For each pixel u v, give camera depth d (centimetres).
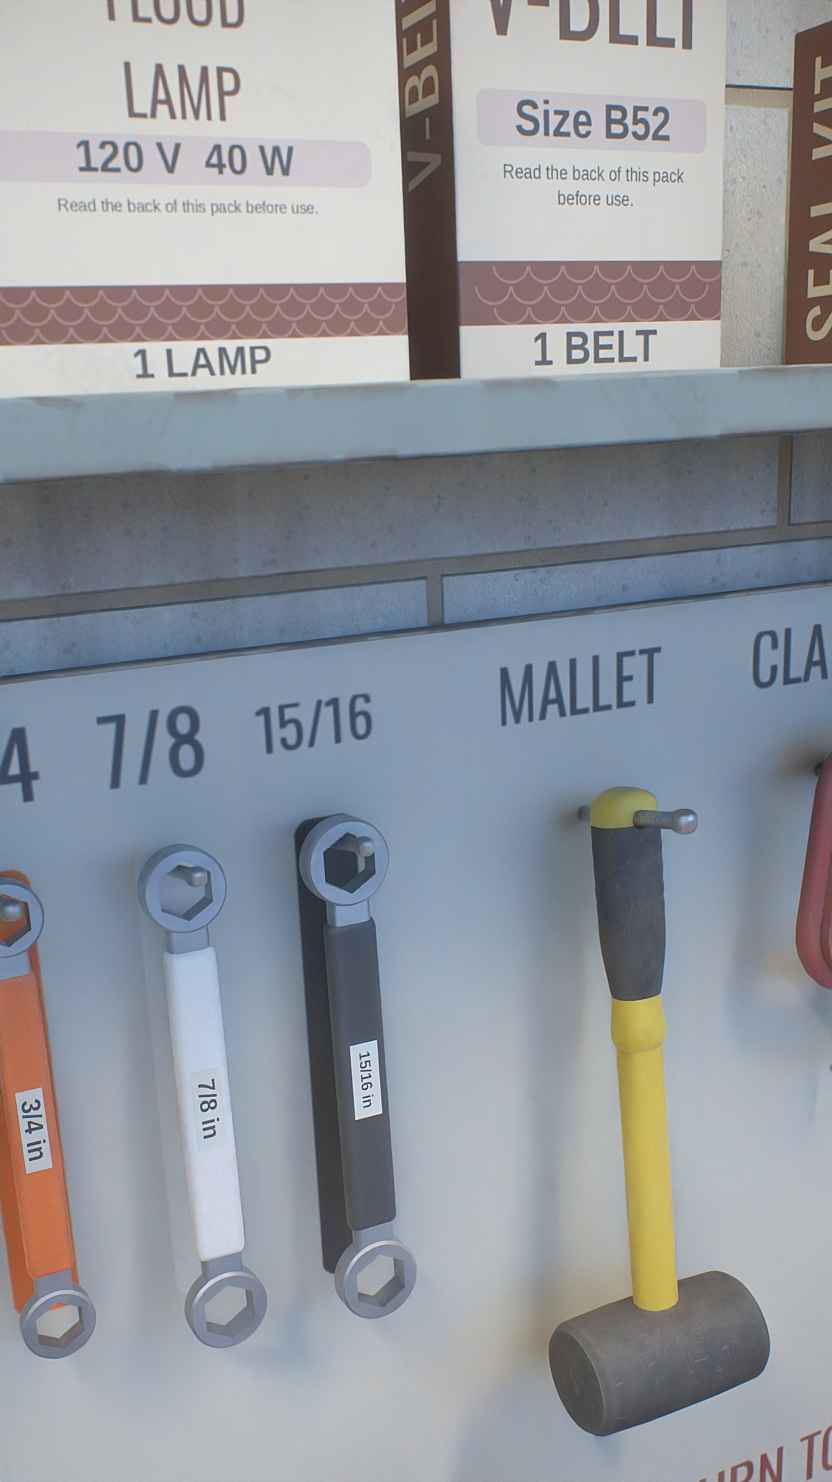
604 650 67.6
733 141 65.7
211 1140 61.0
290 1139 66.6
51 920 59.2
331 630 63.0
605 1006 72.7
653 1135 68.1
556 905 69.9
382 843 61.8
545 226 46.9
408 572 63.9
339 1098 63.8
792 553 72.7
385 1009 67.2
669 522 69.1
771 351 69.3
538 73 45.6
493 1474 77.1
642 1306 69.8
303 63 37.1
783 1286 83.2
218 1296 67.0
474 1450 76.1
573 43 45.9
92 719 57.9
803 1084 80.0
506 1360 75.5
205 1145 61.0
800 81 51.4
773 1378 84.8
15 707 56.5
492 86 45.0
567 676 67.1
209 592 60.2
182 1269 65.8
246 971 63.6
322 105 37.6
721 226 49.9
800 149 51.9
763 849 74.7
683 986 74.6
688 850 72.6
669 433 39.9
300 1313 69.2
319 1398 70.9
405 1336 72.3
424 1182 70.5
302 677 61.4
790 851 75.5
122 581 58.6
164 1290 65.7
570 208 47.2
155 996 62.0
